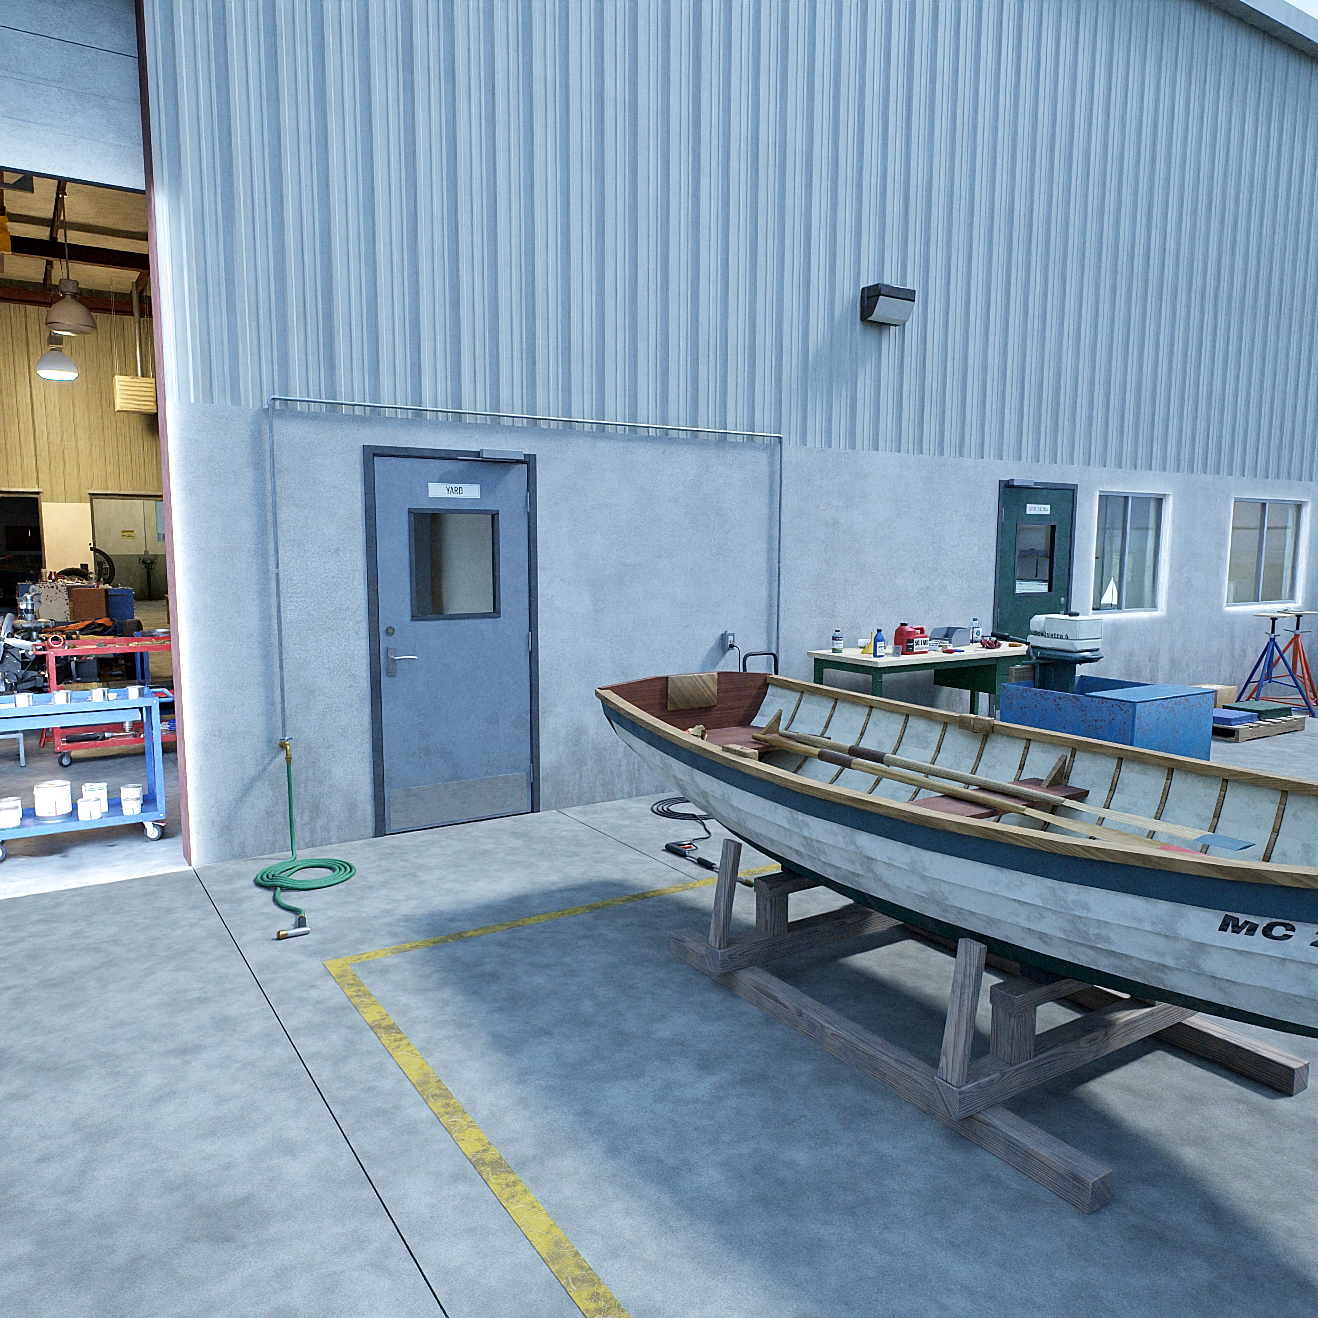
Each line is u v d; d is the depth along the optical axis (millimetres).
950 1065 2769
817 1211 2513
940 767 3904
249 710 5199
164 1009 3572
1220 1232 2444
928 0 7192
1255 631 10528
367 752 5558
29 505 24927
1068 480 8596
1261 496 10304
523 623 5984
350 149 5188
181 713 5025
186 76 4756
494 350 5723
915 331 7472
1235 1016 2446
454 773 5849
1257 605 10589
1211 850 3266
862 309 7111
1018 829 2554
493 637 5889
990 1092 2814
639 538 6354
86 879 4921
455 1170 2670
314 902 4627
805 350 6933
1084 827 3146
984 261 7780
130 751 7860
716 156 6379
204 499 4977
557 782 6224
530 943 4168
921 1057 3264
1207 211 9296
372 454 5396
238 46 4860
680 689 4749
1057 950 2632
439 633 5708
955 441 7827
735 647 6858
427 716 5723
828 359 7051
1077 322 8464
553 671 6126
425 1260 2337
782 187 6681
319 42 5053
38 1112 2929
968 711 8221
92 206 14670
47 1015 3522
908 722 4462
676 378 6396
